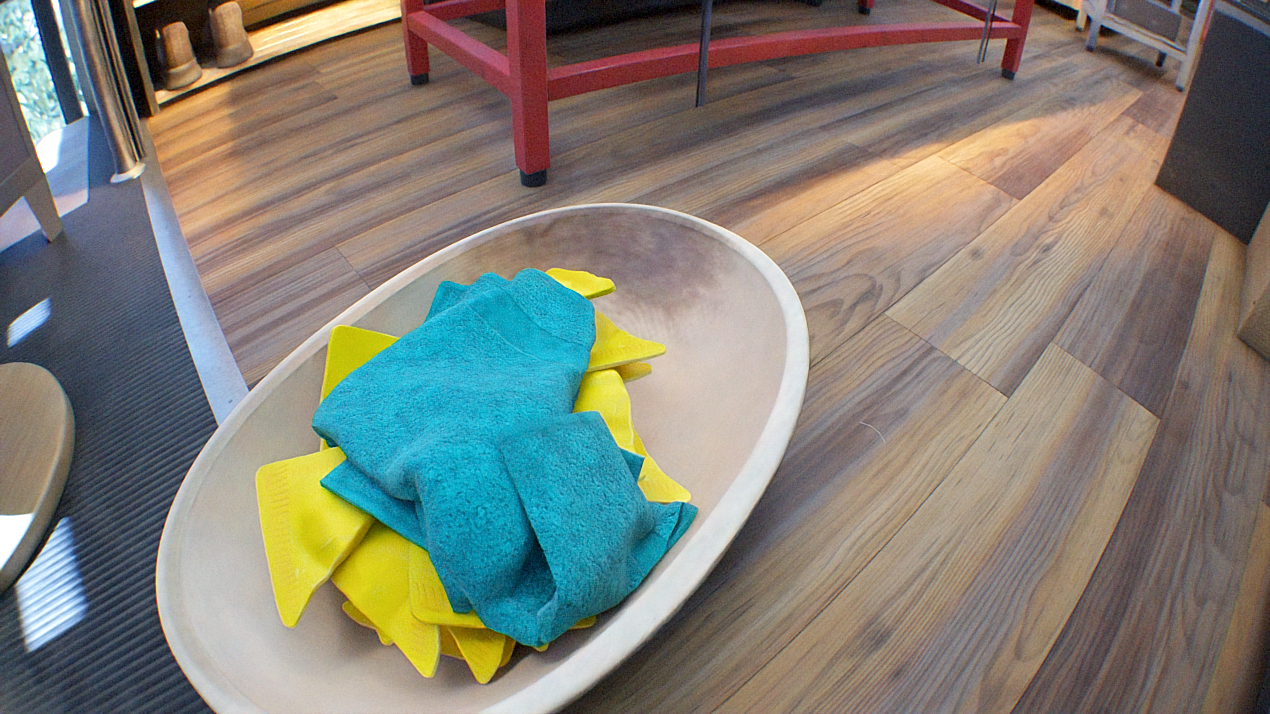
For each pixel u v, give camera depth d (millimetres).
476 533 300
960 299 662
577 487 324
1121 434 527
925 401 556
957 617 409
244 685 264
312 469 354
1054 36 1729
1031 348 611
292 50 1213
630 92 1016
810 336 612
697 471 449
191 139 954
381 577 326
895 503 480
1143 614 393
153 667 351
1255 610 376
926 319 636
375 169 832
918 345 608
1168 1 4574
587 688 277
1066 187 887
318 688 301
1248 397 564
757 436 398
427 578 324
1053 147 999
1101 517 462
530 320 448
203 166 872
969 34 1073
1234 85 733
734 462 409
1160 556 429
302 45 1222
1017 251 739
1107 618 395
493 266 526
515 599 311
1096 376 584
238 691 255
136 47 954
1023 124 1061
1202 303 693
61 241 741
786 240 724
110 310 624
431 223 735
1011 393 565
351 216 748
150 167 885
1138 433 528
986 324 635
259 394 398
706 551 331
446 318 425
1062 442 522
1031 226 786
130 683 338
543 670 313
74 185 873
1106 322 648
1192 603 392
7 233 773
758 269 496
